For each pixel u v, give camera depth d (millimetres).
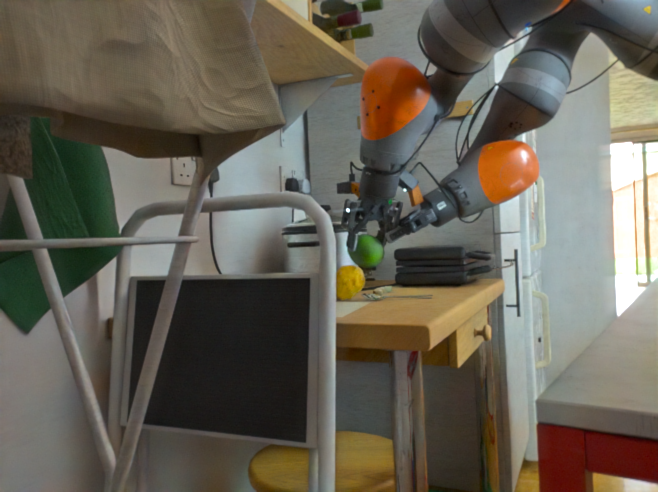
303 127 1818
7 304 872
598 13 1150
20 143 323
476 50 918
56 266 937
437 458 1662
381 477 1024
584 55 2562
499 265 1576
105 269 1053
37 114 268
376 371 1731
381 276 1716
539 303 2396
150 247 1162
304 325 858
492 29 890
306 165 1828
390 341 828
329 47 1363
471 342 1140
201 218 1319
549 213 2638
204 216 1330
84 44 269
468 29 895
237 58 335
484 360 1482
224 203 924
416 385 856
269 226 1601
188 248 601
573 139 2589
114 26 279
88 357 1012
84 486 997
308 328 854
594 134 2554
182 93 309
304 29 1240
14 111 262
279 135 1672
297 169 1752
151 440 1148
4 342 871
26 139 330
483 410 1486
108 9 277
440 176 1634
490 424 1484
